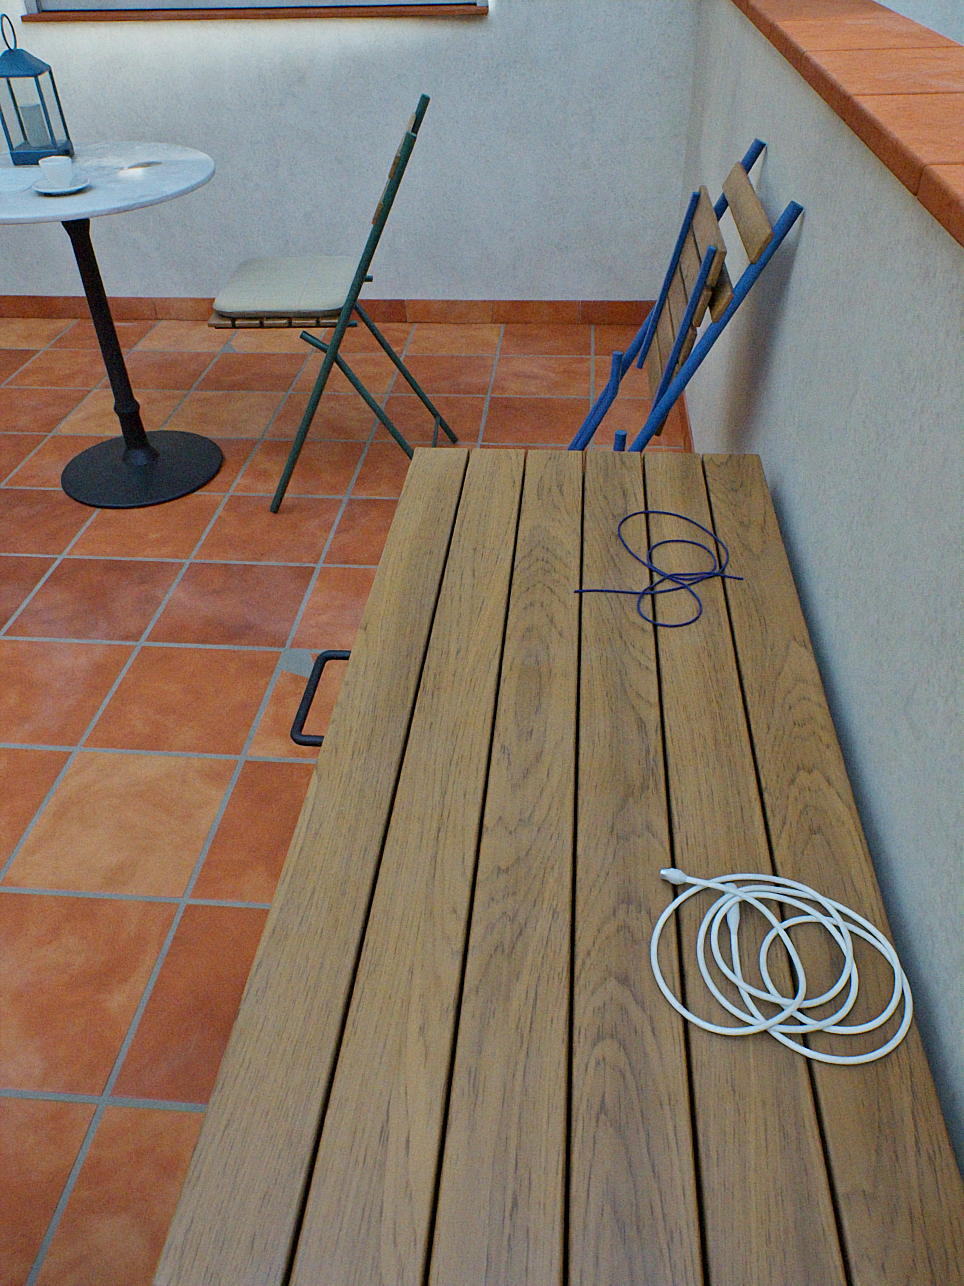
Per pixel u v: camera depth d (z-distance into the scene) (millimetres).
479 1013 743
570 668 1060
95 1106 1249
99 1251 1119
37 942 1445
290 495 2471
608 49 2835
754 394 1646
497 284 3286
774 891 816
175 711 1838
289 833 1594
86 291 2284
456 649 1092
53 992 1379
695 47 2811
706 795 910
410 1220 632
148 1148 1206
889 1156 655
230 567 2217
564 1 2774
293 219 3221
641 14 2775
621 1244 617
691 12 2761
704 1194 640
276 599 2113
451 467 1428
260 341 3298
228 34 2909
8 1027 1339
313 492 2478
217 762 1728
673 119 2929
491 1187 646
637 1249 615
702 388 2331
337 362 2163
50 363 3191
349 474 2547
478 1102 690
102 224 3296
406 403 2879
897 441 908
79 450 2696
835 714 1076
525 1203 638
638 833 877
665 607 1143
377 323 3399
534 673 1055
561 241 3179
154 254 3342
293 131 3055
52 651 1992
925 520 828
